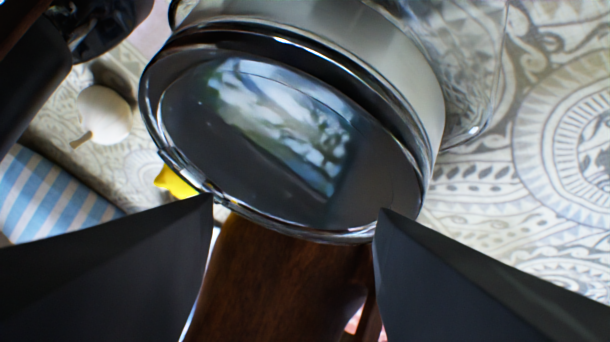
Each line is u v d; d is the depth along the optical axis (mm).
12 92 232
